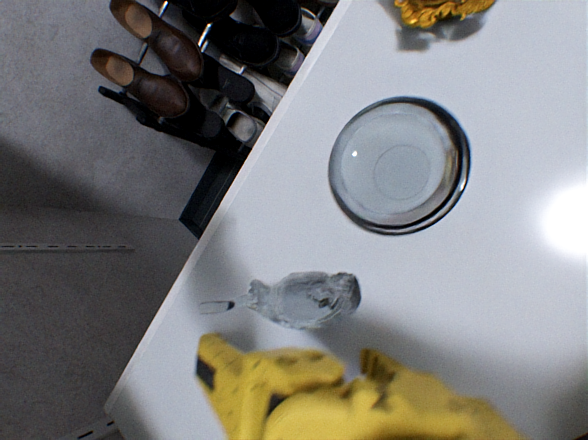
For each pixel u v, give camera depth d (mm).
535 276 235
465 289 255
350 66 306
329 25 316
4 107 823
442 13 237
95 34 871
